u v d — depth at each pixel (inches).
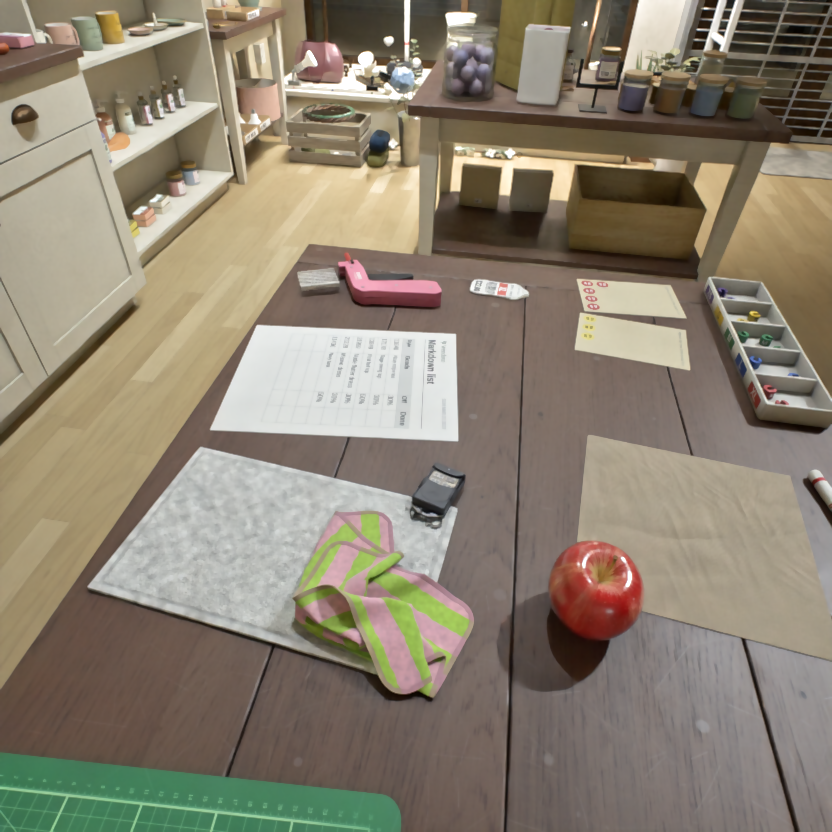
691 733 16.75
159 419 72.46
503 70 83.20
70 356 79.71
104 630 18.58
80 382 77.49
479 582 20.29
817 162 155.96
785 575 20.83
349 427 26.06
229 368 29.11
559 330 32.61
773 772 16.05
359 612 17.84
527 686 17.63
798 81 160.34
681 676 17.99
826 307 98.16
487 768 15.92
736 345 30.56
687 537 21.98
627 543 21.69
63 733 16.28
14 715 16.59
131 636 18.46
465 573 20.55
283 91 146.89
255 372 28.89
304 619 18.30
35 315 69.11
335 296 34.71
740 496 23.61
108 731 16.35
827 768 16.16
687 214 84.68
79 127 72.51
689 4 150.28
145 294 95.01
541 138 76.96
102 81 99.95
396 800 15.29
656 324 33.42
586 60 149.61
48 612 52.66
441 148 102.03
